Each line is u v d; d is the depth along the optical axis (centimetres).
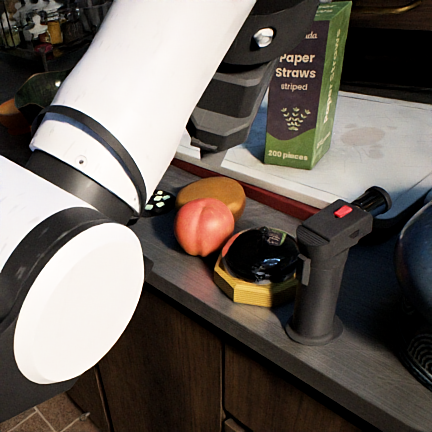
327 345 53.4
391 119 78.4
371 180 67.7
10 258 18.8
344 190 67.5
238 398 71.5
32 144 24.6
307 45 63.4
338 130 79.8
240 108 37.3
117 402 121.2
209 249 65.9
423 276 42.7
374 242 63.6
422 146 70.8
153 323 82.6
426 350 46.1
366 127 78.4
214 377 74.4
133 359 98.2
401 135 74.2
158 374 91.5
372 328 53.7
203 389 79.3
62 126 23.1
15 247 18.9
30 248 18.5
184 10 21.8
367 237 62.9
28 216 19.5
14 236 19.1
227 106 37.8
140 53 22.2
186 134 92.1
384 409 46.5
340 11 61.5
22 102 111.0
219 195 73.7
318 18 61.3
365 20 86.0
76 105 22.9
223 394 75.8
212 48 23.0
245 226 72.6
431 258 42.7
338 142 77.1
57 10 143.3
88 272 18.9
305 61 64.7
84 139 22.6
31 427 167.8
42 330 18.7
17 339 18.6
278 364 56.4
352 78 100.1
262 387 64.9
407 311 48.9
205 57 23.0
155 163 23.7
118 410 123.8
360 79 98.9
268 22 30.0
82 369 22.5
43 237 18.6
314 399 57.3
